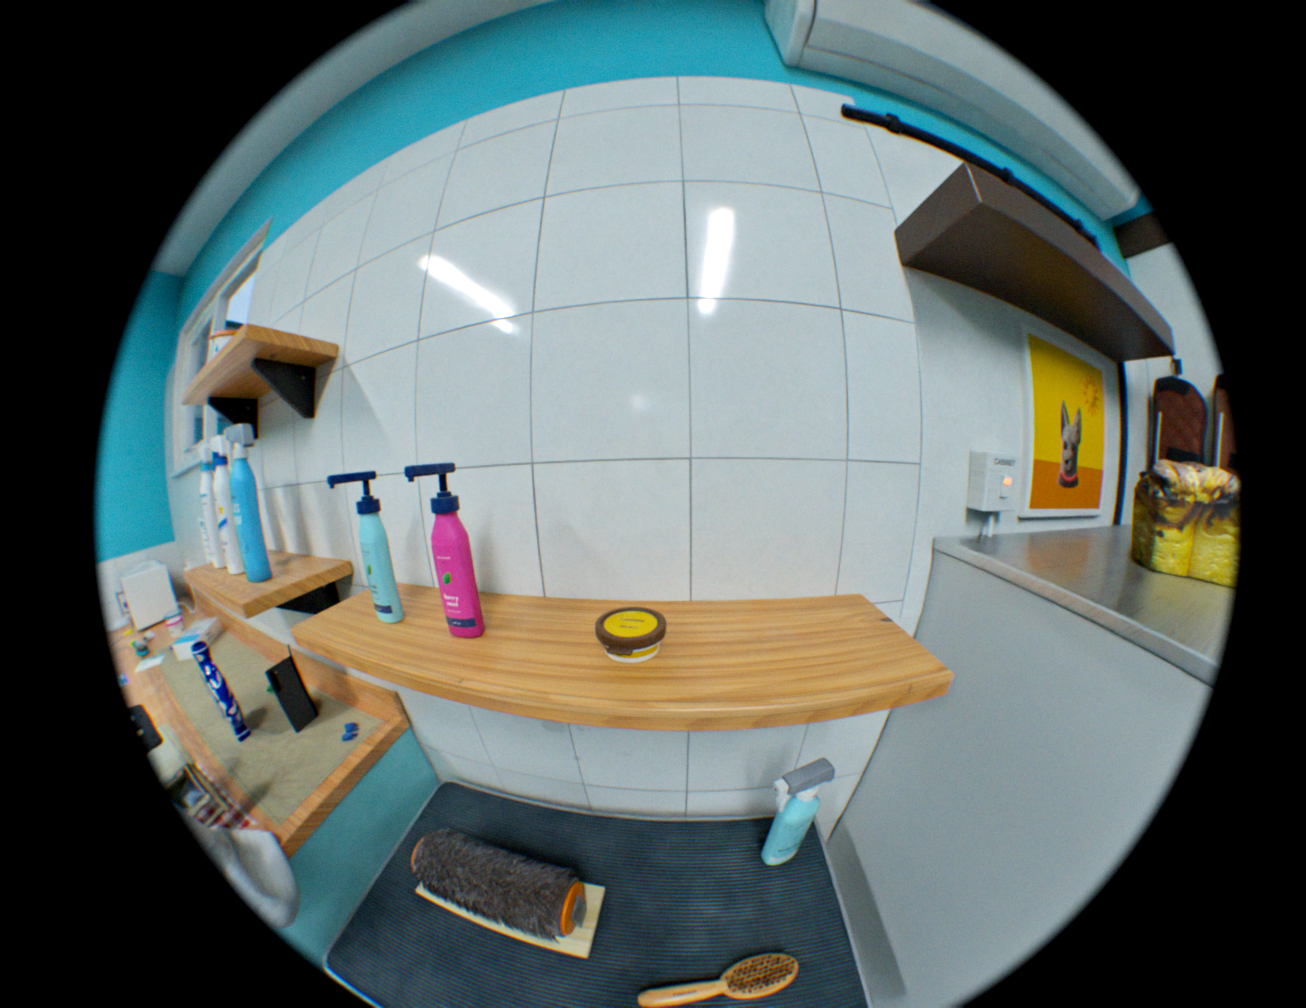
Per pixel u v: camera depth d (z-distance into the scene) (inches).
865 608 14.02
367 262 13.43
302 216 12.03
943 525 14.90
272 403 15.49
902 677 8.73
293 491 16.73
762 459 14.98
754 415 14.64
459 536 11.29
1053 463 13.07
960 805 8.76
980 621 11.04
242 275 14.81
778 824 12.94
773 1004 4.52
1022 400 13.13
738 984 5.87
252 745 9.43
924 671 8.74
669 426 14.91
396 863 10.12
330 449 15.92
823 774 12.25
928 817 10.49
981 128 8.09
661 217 12.93
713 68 9.96
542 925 7.85
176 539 21.41
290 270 13.20
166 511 19.12
